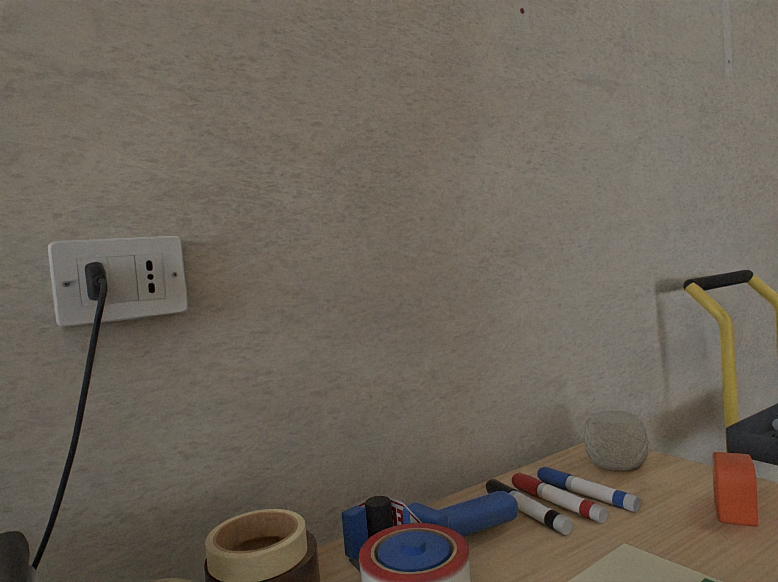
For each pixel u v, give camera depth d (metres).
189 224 0.600
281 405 0.657
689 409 1.152
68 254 0.516
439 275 0.789
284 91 0.660
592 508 0.652
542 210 0.907
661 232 1.096
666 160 1.106
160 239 0.561
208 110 0.611
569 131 0.944
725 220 1.235
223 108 0.620
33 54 0.522
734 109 1.258
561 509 0.690
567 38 0.942
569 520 0.629
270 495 0.650
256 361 0.640
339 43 0.701
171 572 0.589
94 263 0.509
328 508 0.691
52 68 0.530
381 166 0.735
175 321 0.591
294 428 0.666
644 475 0.768
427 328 0.777
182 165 0.596
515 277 0.873
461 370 0.811
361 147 0.718
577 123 0.956
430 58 0.781
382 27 0.737
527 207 0.888
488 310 0.841
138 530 0.571
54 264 0.510
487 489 0.740
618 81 1.020
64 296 0.514
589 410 0.973
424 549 0.521
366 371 0.722
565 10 0.939
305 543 0.544
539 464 0.837
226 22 0.622
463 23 0.814
